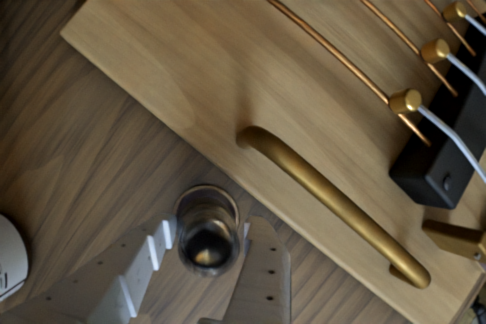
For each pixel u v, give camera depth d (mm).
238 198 191
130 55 166
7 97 178
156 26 168
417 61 182
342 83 177
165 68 168
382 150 178
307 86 175
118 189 185
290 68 174
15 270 149
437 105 170
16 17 178
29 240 179
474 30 173
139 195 186
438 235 163
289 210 173
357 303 197
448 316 183
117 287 85
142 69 167
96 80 184
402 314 182
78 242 182
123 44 166
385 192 178
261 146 134
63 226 181
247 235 105
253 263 92
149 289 185
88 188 183
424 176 143
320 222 175
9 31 178
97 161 184
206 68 170
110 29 165
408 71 181
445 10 147
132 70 166
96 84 184
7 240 150
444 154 143
